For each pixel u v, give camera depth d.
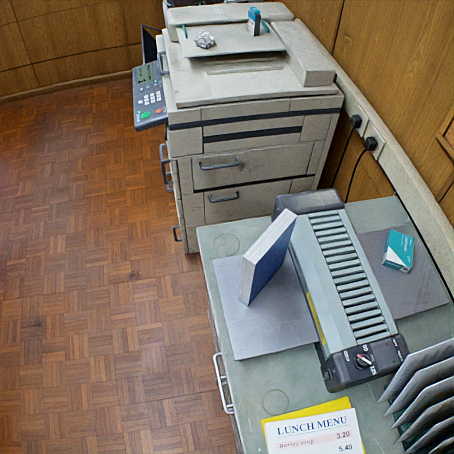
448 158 0.876
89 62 2.679
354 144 1.387
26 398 1.445
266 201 1.633
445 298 0.865
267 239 0.702
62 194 2.143
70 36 2.443
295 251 0.878
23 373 1.512
